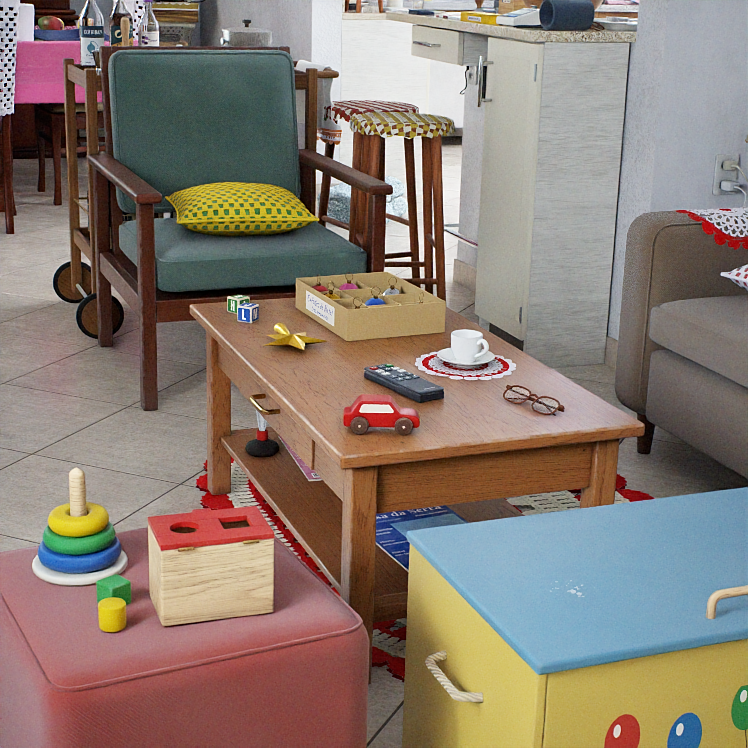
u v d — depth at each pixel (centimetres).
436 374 258.3
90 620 169.1
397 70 681.8
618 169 406.1
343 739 174.3
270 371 257.2
